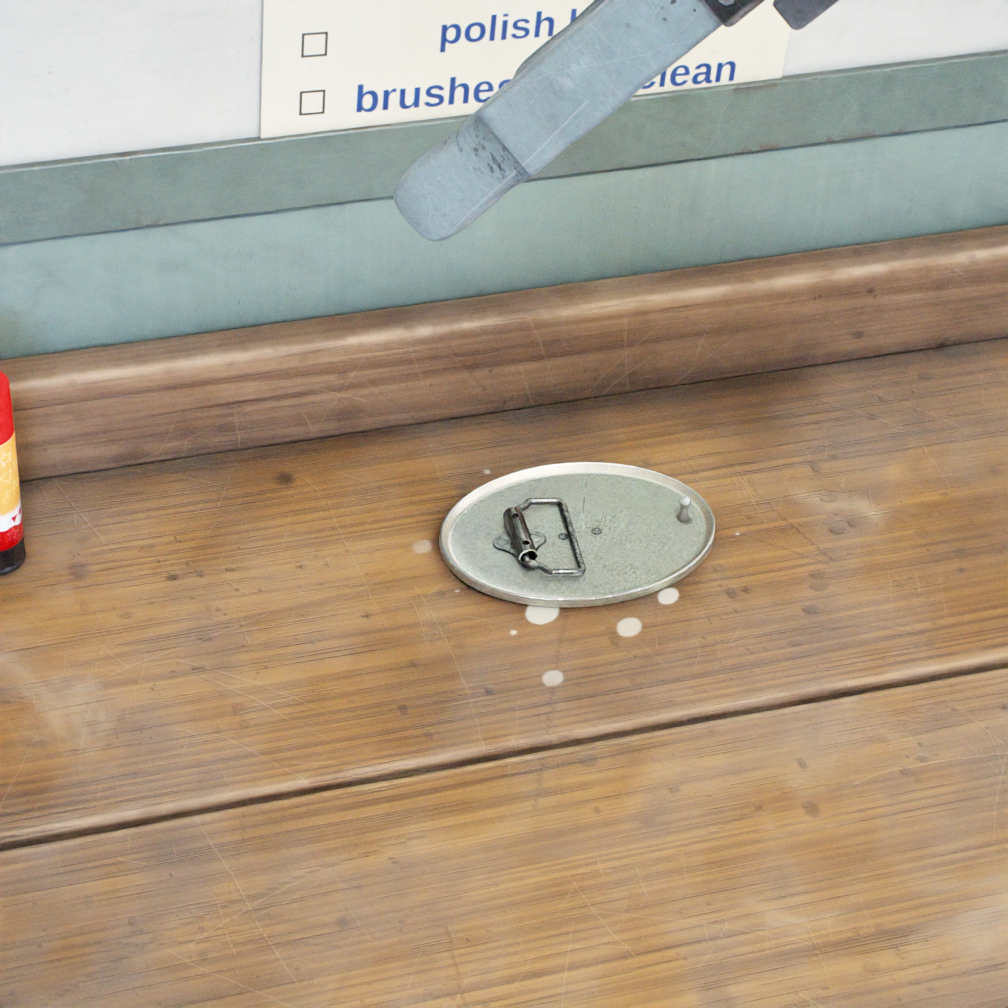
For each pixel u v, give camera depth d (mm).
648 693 910
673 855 853
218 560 953
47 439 970
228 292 973
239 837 849
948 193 1048
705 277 1024
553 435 1021
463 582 951
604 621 938
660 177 998
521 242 999
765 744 895
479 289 1008
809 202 1029
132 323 970
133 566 948
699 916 833
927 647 936
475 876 841
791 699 914
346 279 986
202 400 979
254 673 908
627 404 1039
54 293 950
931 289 1053
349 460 1002
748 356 1048
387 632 928
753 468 1011
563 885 840
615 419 1031
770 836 861
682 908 835
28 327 957
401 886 836
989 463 1021
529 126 524
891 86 996
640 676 917
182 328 978
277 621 929
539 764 882
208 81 909
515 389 1023
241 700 897
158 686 901
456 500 987
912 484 1009
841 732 901
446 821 859
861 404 1047
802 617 945
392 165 951
